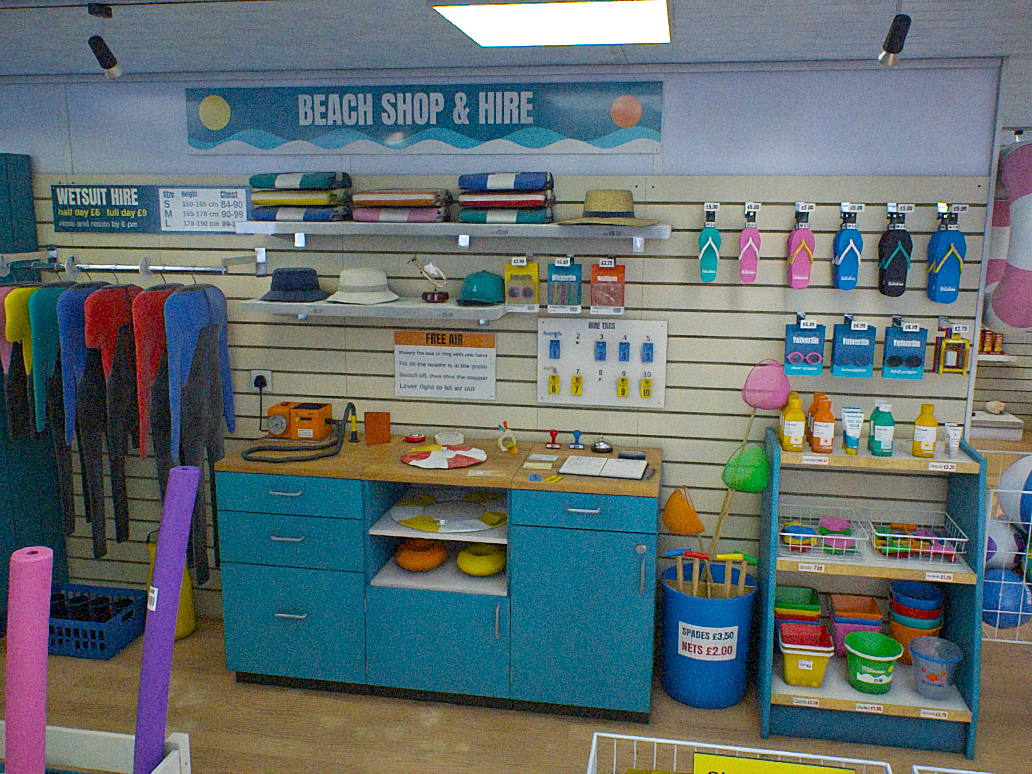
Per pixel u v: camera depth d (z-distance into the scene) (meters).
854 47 3.021
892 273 3.215
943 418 3.439
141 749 2.063
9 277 3.788
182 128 3.761
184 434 3.489
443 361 3.729
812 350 3.302
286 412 3.676
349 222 3.401
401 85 3.567
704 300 3.510
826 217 3.377
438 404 3.775
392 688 3.491
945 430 3.262
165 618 2.031
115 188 3.834
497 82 3.508
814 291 3.433
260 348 3.871
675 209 3.464
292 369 3.858
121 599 4.096
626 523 3.138
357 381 3.817
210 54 3.263
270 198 3.444
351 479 3.288
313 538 3.356
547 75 3.471
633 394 3.610
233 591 3.456
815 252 3.406
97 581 4.224
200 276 3.850
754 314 3.487
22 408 3.705
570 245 3.558
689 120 3.413
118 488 3.828
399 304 3.458
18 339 3.533
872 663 3.180
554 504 3.170
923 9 2.442
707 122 3.404
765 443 3.566
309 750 3.158
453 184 3.592
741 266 3.300
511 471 3.292
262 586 3.431
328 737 3.236
